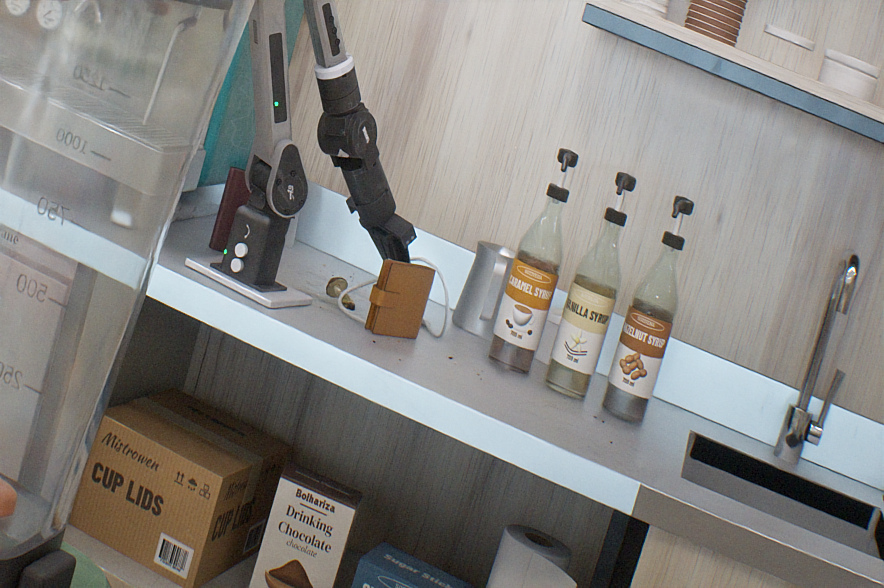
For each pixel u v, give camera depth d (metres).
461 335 2.710
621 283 2.833
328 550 2.470
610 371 2.549
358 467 2.948
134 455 2.528
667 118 2.823
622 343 2.534
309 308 2.484
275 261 2.452
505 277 2.754
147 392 2.840
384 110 2.962
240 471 2.546
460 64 2.928
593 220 2.851
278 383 2.995
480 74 2.917
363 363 2.292
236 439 2.684
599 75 2.859
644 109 2.835
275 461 2.705
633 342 2.518
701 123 2.807
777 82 2.532
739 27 2.657
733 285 2.779
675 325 2.804
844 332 2.721
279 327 2.327
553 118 2.878
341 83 2.458
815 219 2.744
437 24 2.942
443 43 2.937
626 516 2.204
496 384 2.453
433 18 2.944
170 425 2.624
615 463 2.237
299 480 2.486
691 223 2.804
